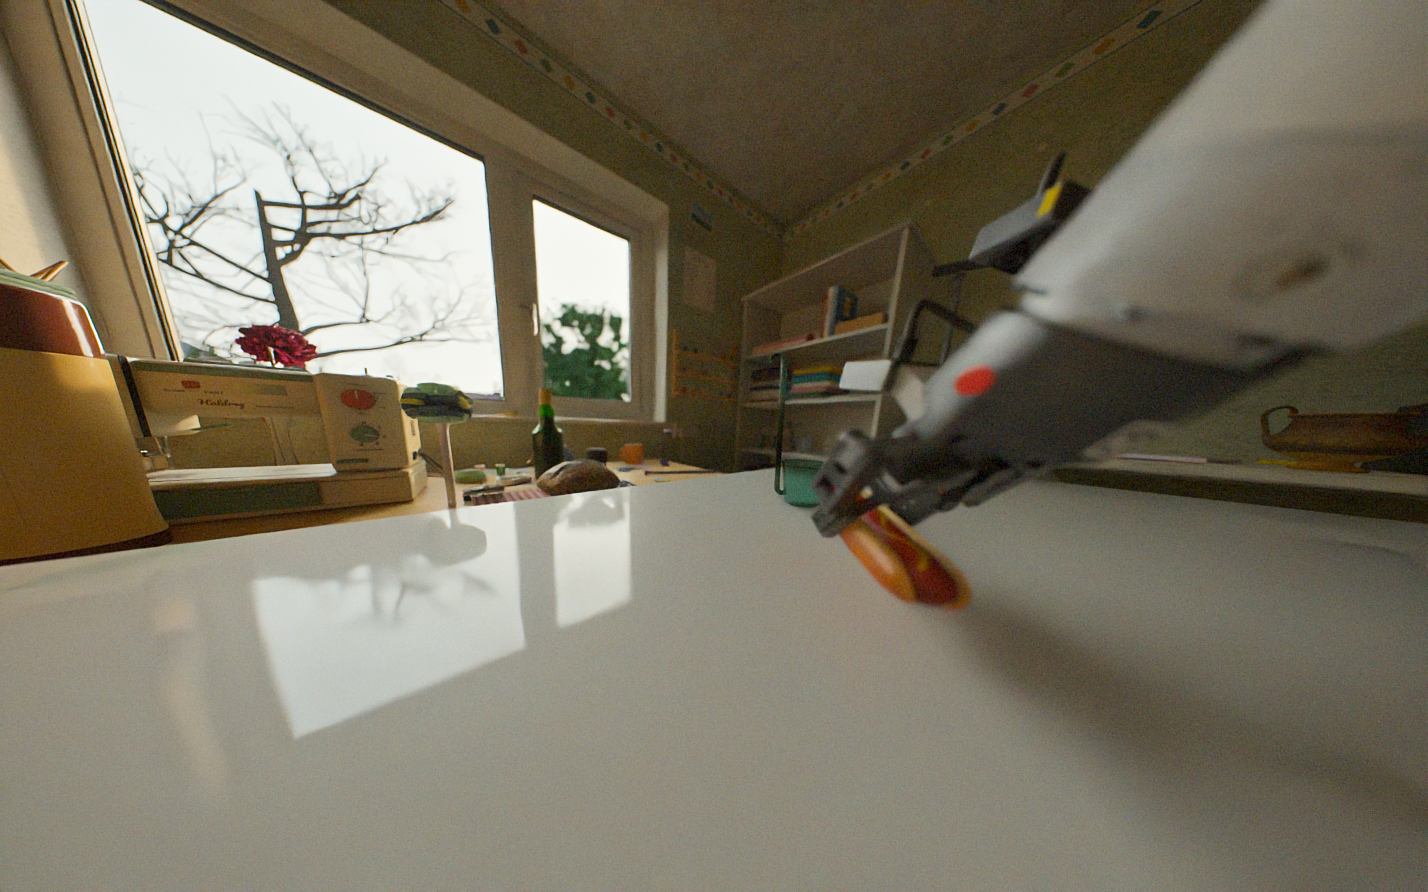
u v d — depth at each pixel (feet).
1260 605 0.648
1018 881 0.238
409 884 0.227
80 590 0.574
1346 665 0.480
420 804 0.274
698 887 0.230
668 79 3.391
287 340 1.880
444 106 2.975
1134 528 1.169
